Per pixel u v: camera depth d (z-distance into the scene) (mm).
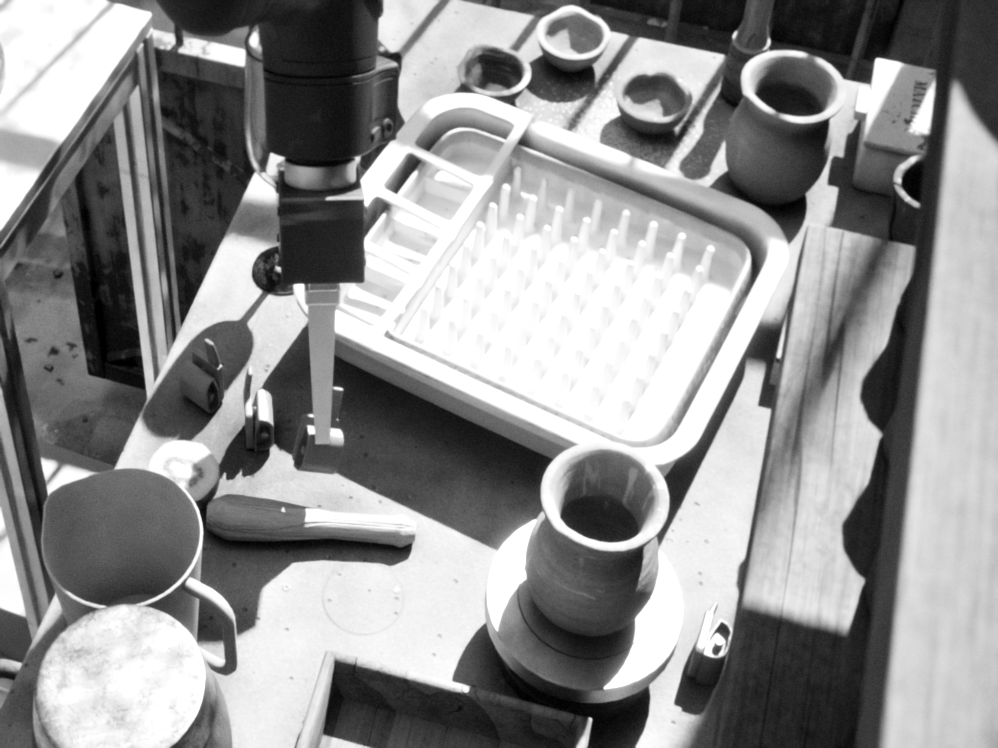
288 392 1319
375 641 1177
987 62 396
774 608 690
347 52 1054
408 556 1221
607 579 1049
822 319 789
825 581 698
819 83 1397
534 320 1284
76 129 1511
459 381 1222
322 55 1050
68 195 2172
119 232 2209
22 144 1486
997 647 297
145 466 1275
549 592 1069
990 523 314
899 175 1352
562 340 1282
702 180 1463
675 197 1353
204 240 2165
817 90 1400
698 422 1197
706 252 1312
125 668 948
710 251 1310
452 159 1422
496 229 1366
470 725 1115
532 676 1094
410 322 1305
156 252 1787
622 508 1104
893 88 1452
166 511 1129
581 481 1074
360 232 1100
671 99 1504
